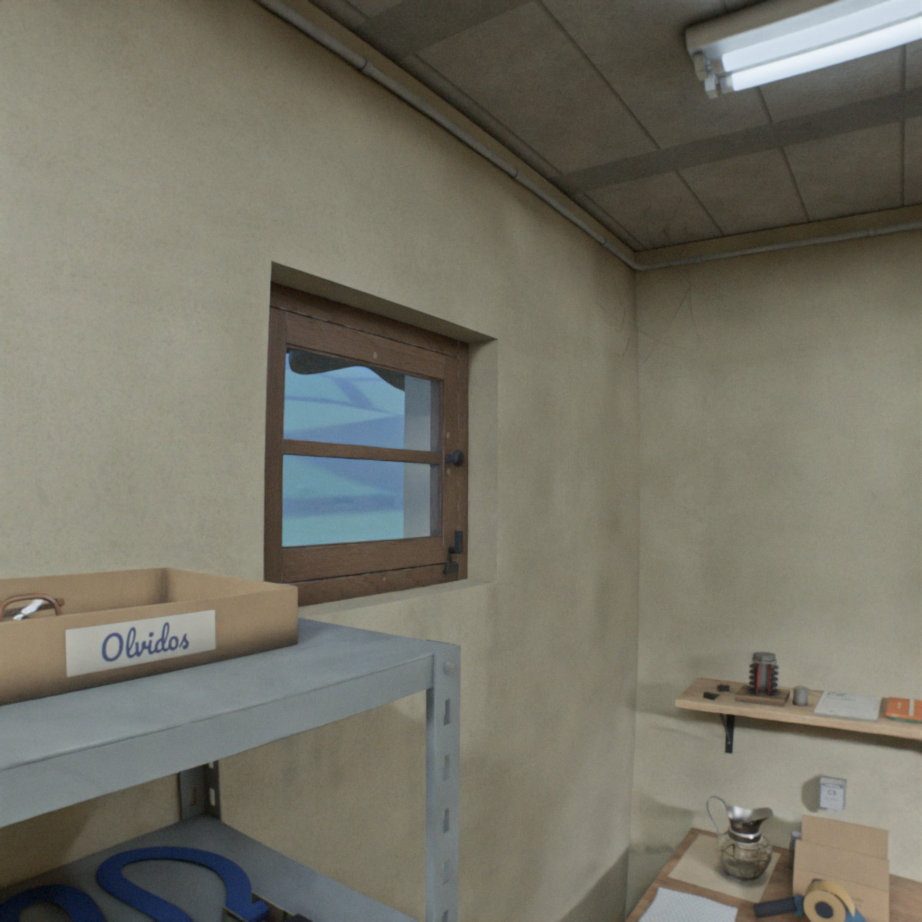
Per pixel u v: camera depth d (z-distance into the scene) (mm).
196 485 814
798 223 1794
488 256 1382
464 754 1264
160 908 573
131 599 637
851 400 1708
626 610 1959
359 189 1067
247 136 882
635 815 2000
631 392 2028
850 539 1693
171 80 782
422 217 1203
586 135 1391
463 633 1271
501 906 1366
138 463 750
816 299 1772
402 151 1160
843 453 1716
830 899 1309
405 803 1115
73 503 684
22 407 642
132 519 742
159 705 381
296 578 1033
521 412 1472
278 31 925
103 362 717
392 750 1094
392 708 1098
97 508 707
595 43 1074
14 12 627
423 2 982
